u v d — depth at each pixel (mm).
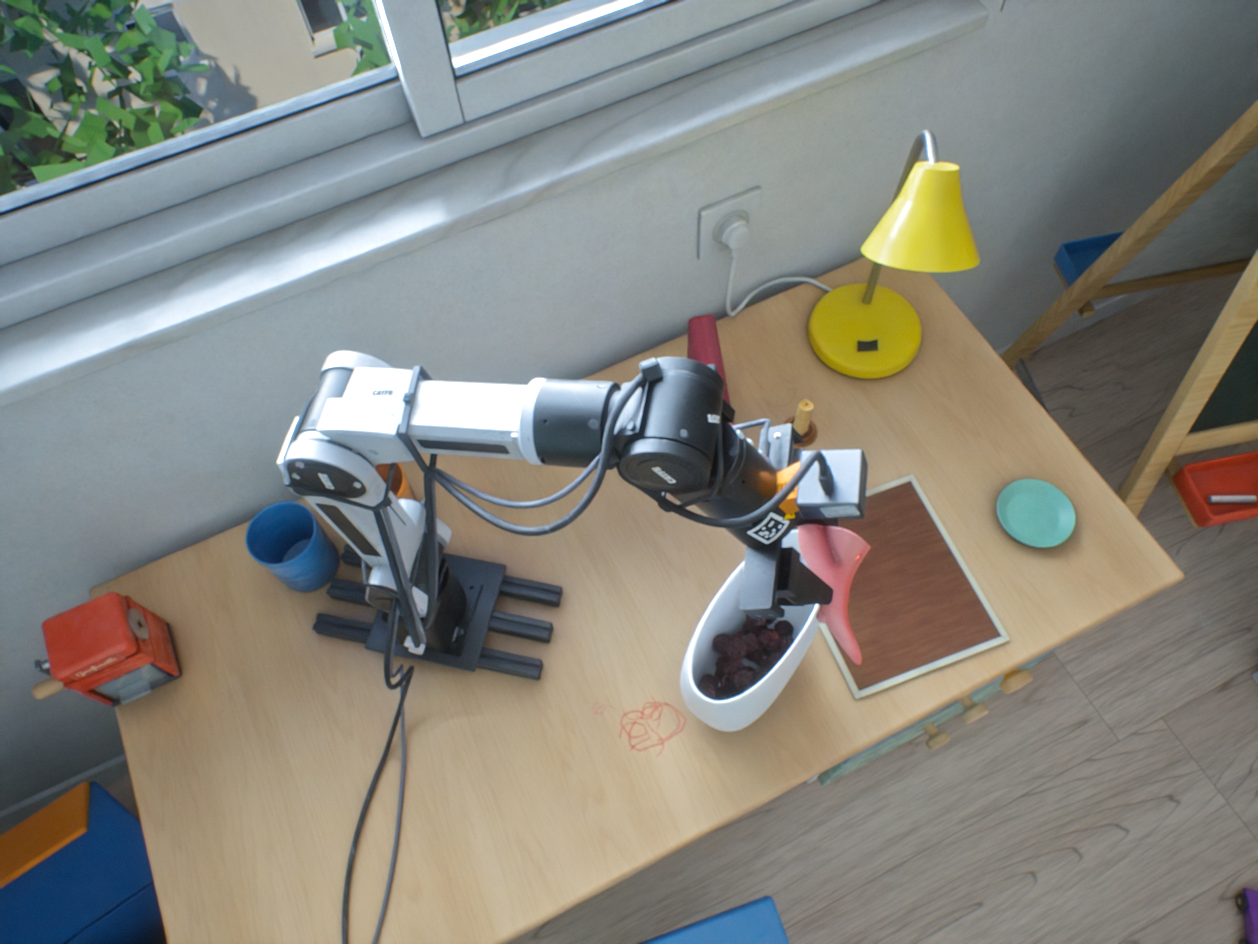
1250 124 995
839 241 1271
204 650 1050
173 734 1007
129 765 994
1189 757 1561
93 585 1138
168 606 1076
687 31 925
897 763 1572
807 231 1215
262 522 1032
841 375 1189
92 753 1507
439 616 959
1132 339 1951
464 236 940
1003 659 1012
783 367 1198
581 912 1484
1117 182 1509
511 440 592
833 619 718
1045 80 1184
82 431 922
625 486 1126
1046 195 1435
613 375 1202
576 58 890
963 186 1302
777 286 1293
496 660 1013
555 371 1213
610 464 592
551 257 1027
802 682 1008
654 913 1479
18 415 870
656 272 1138
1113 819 1521
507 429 591
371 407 622
